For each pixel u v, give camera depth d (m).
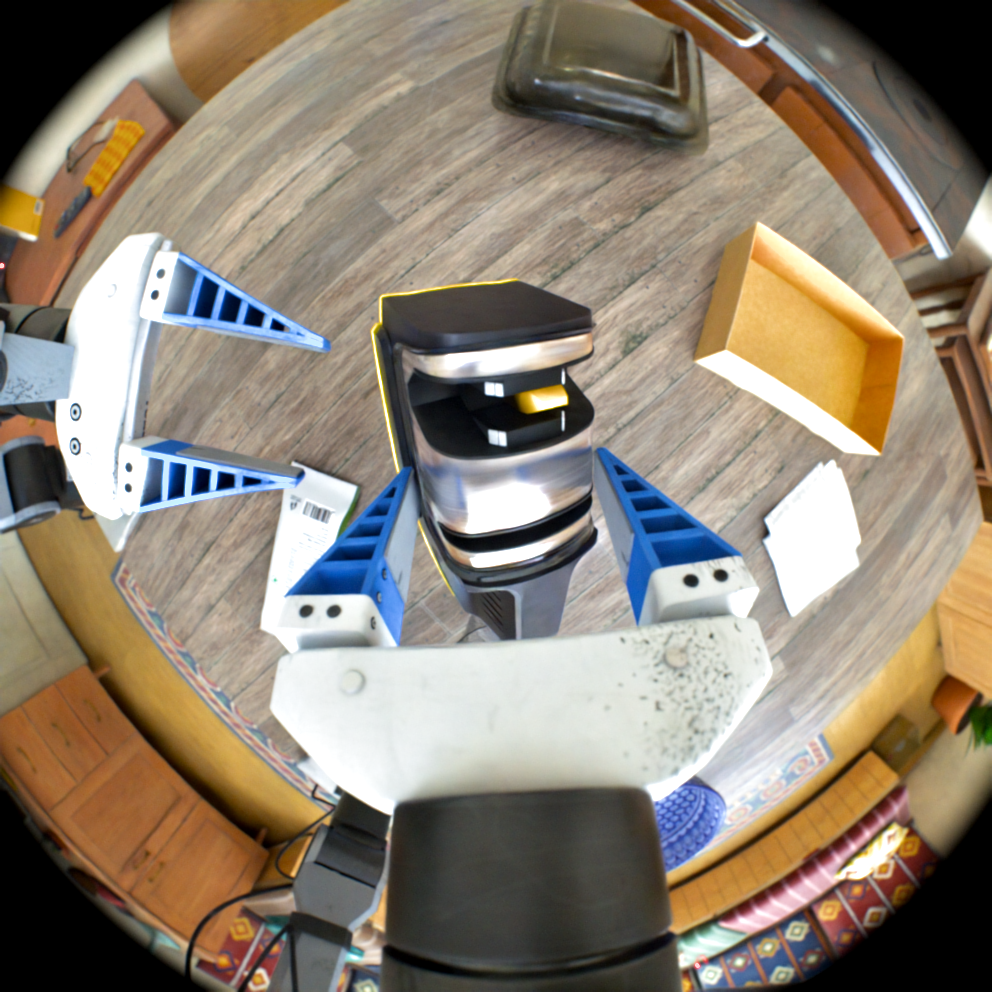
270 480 0.149
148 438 0.141
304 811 1.313
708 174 0.313
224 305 0.128
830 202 0.308
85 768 0.782
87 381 0.108
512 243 0.331
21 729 0.617
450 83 0.304
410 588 0.374
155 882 0.663
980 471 0.626
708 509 0.360
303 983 0.123
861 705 1.210
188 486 0.137
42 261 0.487
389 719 0.074
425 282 0.338
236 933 0.822
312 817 1.317
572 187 0.322
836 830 1.000
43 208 0.463
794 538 0.353
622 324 0.340
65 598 1.220
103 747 0.925
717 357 0.305
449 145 0.317
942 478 0.348
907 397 0.337
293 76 0.297
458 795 0.054
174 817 0.978
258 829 1.360
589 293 0.336
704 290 0.332
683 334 0.339
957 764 0.933
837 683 0.387
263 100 0.302
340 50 0.292
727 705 0.068
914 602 0.372
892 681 1.196
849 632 0.377
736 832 1.304
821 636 0.377
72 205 0.451
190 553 0.377
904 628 0.377
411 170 0.321
